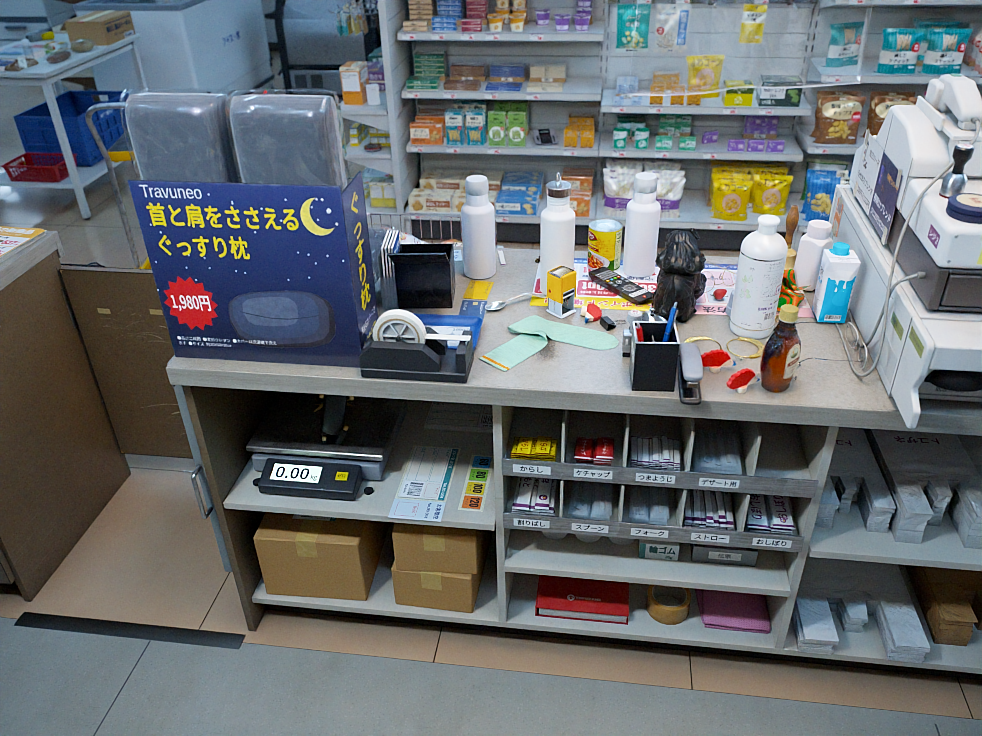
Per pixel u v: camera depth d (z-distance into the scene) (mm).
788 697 1861
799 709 1835
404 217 3927
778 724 1806
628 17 3512
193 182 1411
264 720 1842
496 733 1803
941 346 1288
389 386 1540
